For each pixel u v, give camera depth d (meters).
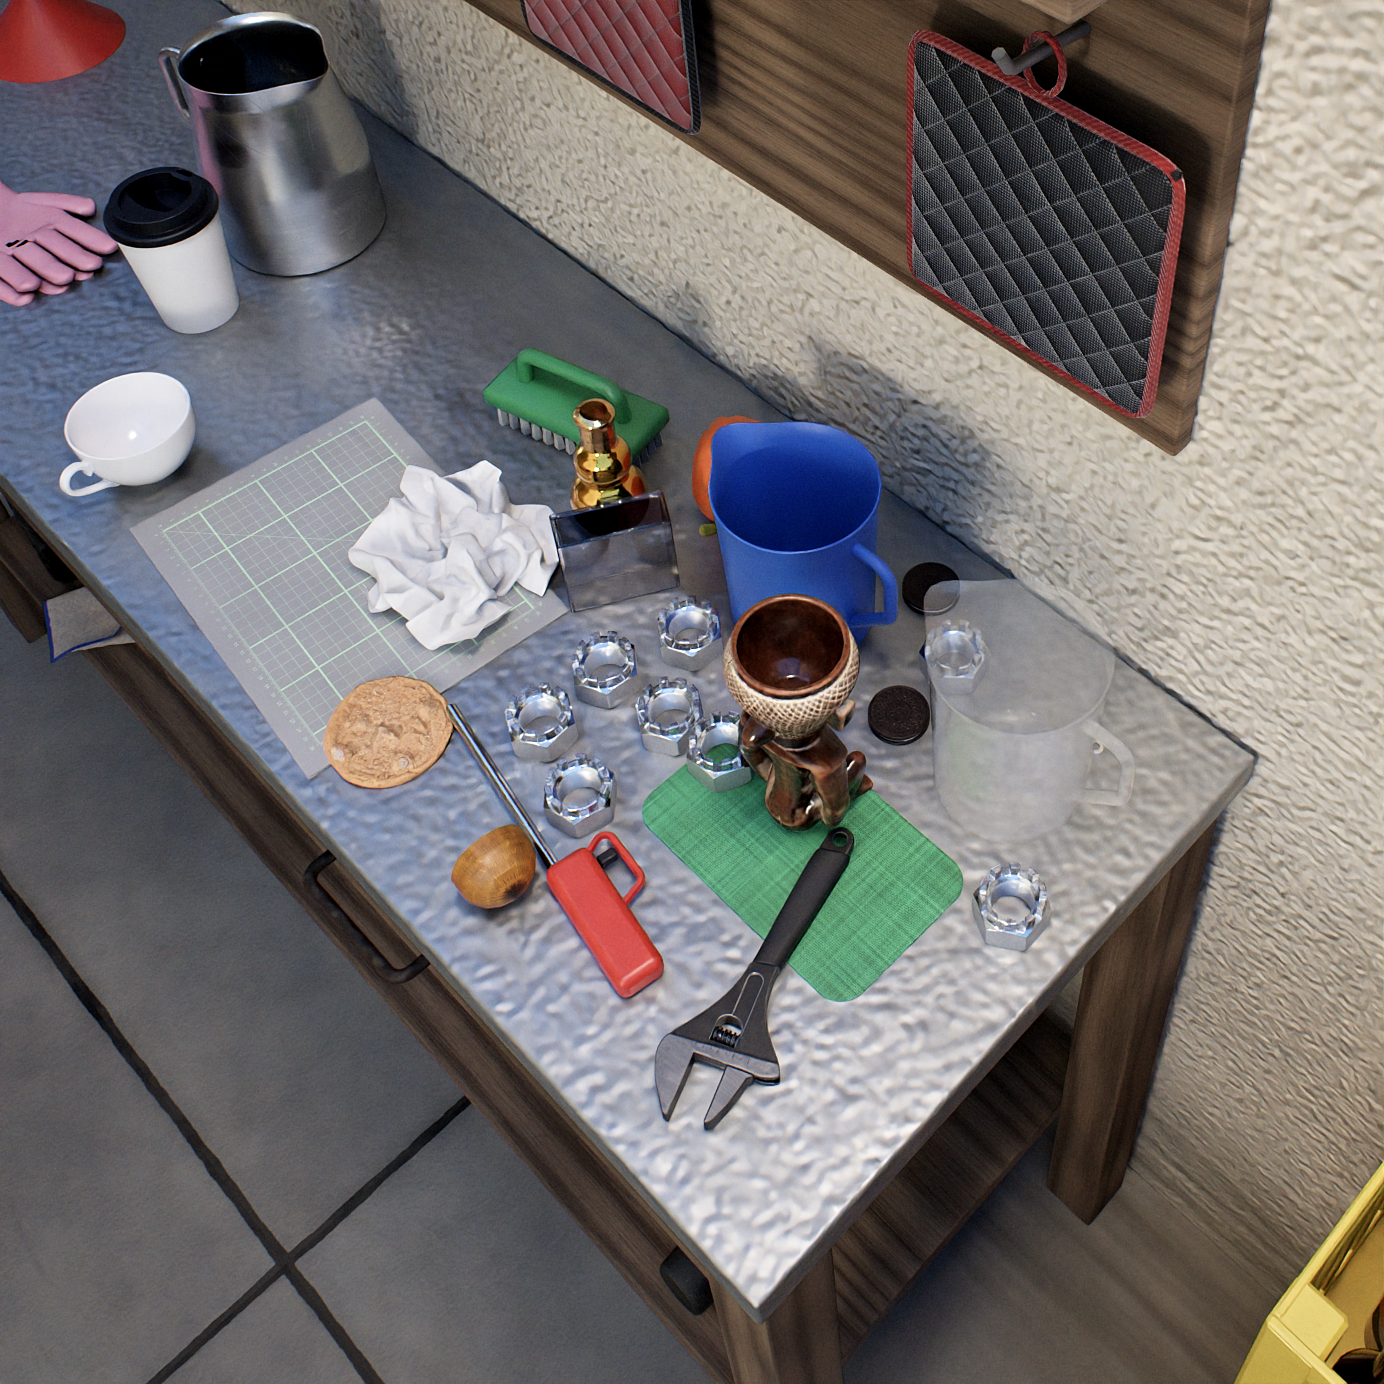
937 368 1.258
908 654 1.282
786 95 1.165
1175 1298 1.752
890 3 1.032
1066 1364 1.709
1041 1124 1.657
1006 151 0.966
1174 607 1.206
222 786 1.911
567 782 1.188
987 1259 1.777
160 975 1.987
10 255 1.572
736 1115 1.043
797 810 1.152
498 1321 1.733
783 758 1.106
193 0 1.890
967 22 0.992
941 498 1.357
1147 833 1.179
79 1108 1.880
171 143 1.711
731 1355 1.204
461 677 1.262
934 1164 1.629
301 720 1.235
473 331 1.524
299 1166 1.838
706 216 1.381
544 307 1.546
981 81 0.950
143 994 1.971
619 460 1.310
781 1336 1.076
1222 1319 1.739
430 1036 1.713
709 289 1.445
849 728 1.236
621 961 1.089
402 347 1.509
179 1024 1.947
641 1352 1.714
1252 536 1.098
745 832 1.176
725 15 1.165
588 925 1.106
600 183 1.483
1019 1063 1.698
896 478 1.391
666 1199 1.008
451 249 1.601
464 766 1.212
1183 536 1.152
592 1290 1.754
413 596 1.276
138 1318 1.733
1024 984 1.102
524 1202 1.814
